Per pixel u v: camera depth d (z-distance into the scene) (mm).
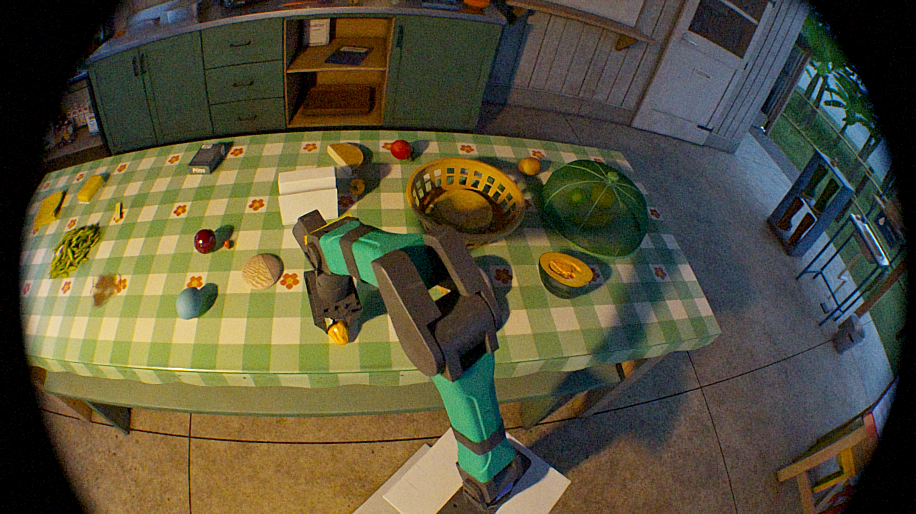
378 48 2207
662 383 1734
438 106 2282
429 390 1072
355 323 802
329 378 746
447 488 619
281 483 1188
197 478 1097
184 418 1216
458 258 403
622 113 3172
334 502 1196
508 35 2494
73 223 763
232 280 797
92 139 1752
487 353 426
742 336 2026
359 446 1342
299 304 800
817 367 2018
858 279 3073
